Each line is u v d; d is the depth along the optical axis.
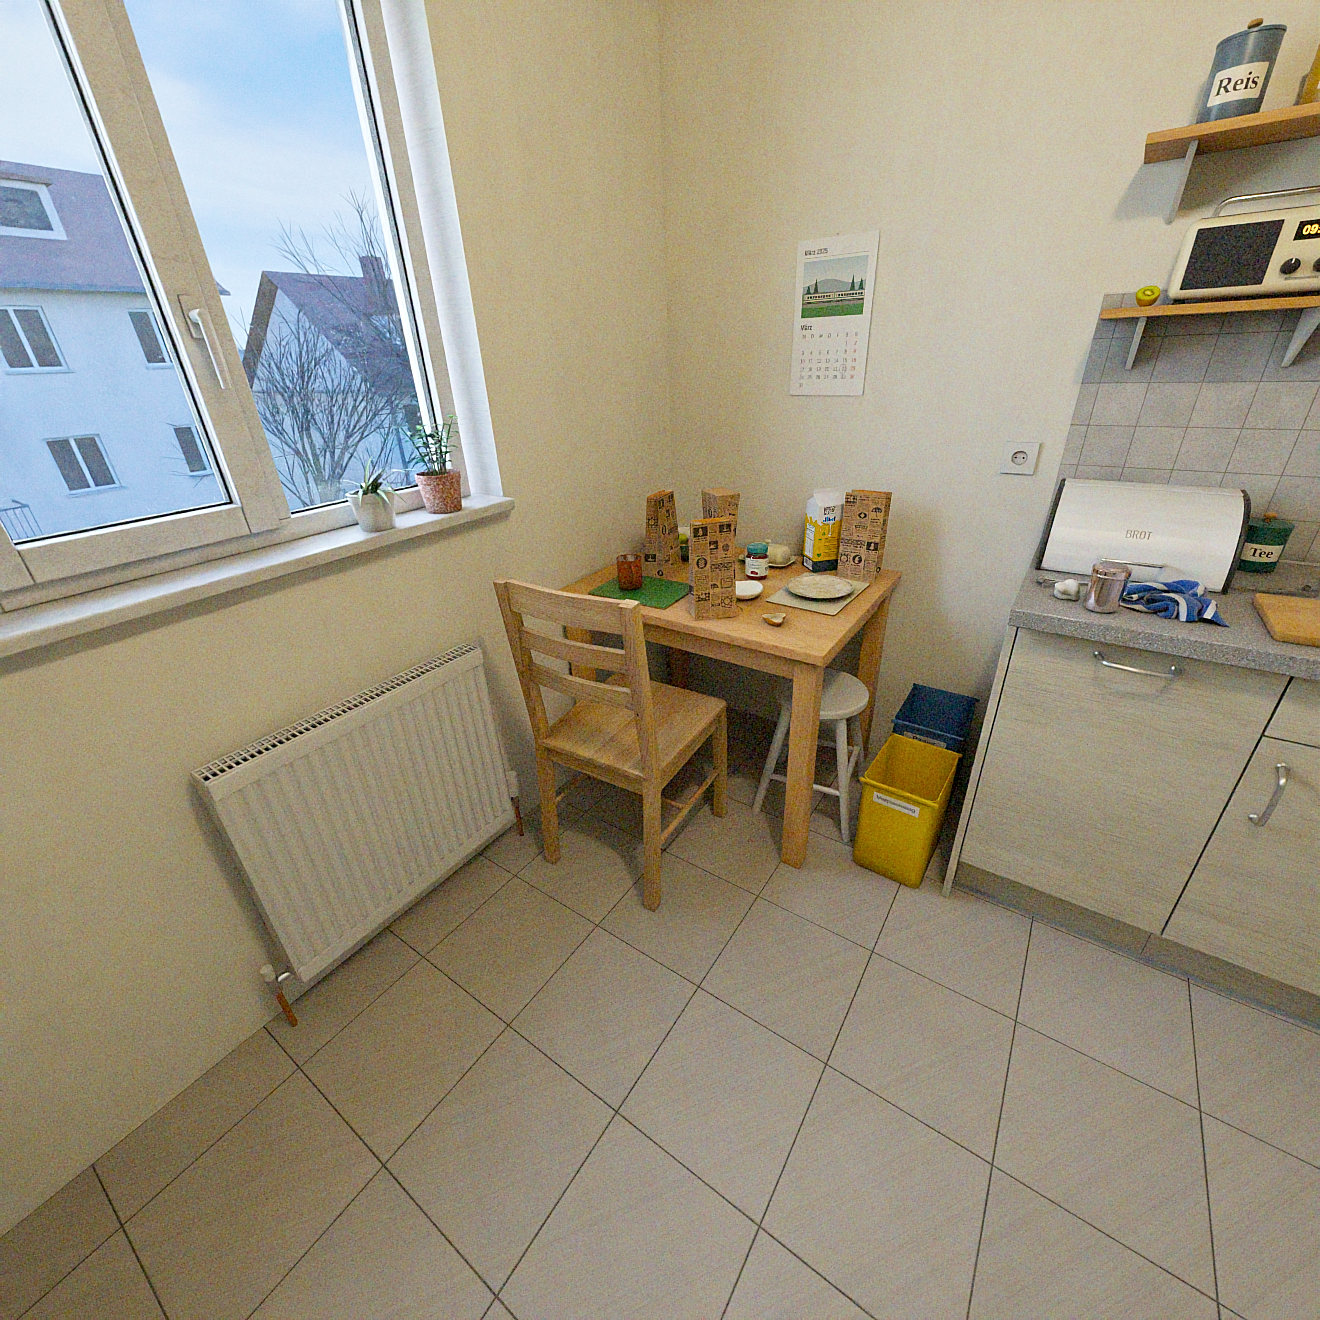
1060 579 1.413
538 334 1.664
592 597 1.328
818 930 1.636
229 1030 1.395
